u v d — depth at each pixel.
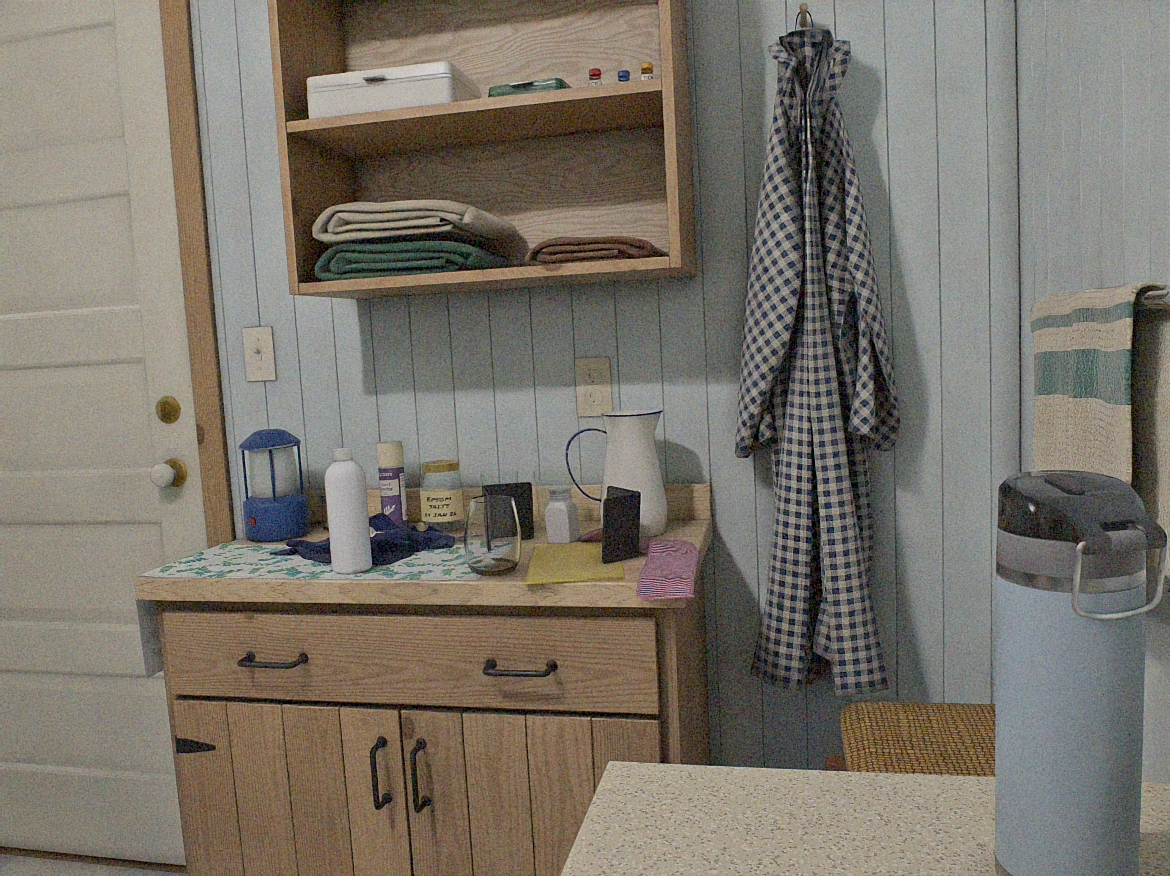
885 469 1.706
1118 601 0.498
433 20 1.781
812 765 1.799
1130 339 0.852
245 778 1.526
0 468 2.143
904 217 1.649
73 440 2.082
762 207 1.597
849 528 1.576
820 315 1.564
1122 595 0.498
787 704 1.796
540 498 1.833
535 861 1.430
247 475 1.992
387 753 1.463
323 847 1.509
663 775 0.741
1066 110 1.314
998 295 1.630
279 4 1.589
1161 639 1.026
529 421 1.842
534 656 1.390
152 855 2.165
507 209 1.792
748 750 1.823
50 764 2.211
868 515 1.673
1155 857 0.585
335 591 1.444
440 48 1.784
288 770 1.507
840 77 1.557
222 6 1.882
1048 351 1.103
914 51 1.614
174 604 1.540
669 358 1.768
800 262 1.549
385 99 1.586
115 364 2.043
